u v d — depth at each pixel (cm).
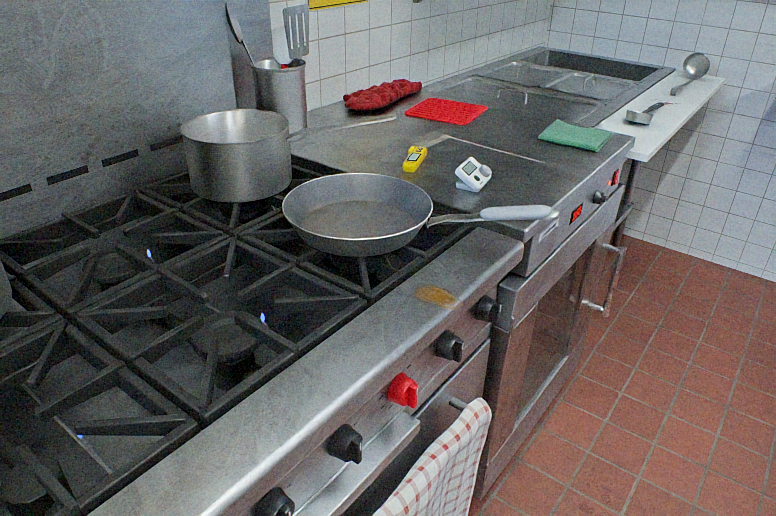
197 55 119.9
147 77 112.5
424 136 142.5
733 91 235.7
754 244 255.3
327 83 164.6
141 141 116.2
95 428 61.6
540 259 115.5
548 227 112.5
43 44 95.0
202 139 117.4
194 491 55.8
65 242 104.5
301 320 114.1
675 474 165.8
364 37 170.7
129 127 113.0
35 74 95.6
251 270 129.5
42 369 69.1
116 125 110.7
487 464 134.8
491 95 194.4
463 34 214.6
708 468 167.6
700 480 164.0
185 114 122.4
